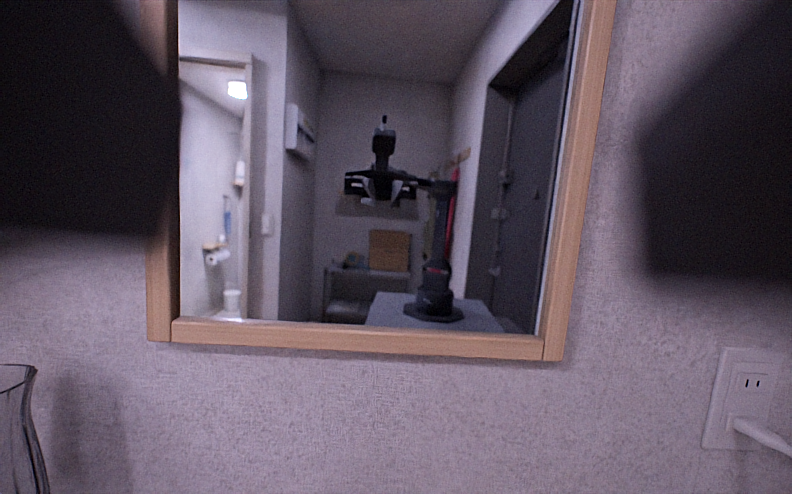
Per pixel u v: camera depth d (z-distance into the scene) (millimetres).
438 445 354
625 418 363
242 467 344
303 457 347
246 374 331
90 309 313
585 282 339
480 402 350
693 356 358
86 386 323
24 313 310
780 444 325
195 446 338
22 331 312
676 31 311
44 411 324
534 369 349
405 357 338
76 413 326
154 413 330
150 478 340
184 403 331
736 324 356
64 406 324
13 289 306
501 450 359
